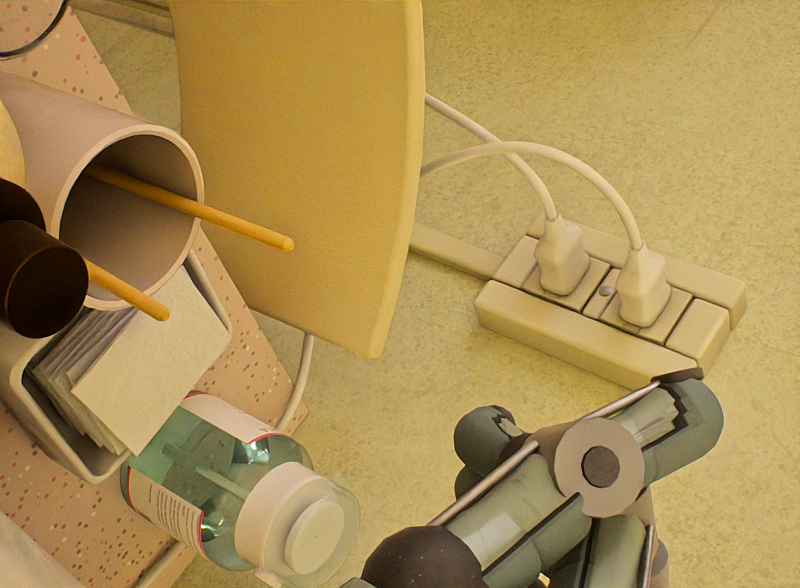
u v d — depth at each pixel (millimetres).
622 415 203
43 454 468
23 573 373
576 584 194
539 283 597
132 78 837
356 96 525
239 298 533
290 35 527
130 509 522
